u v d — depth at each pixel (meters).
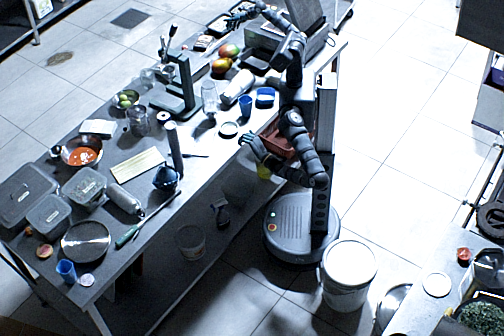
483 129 3.926
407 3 5.076
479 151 3.783
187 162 2.627
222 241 3.120
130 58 4.646
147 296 2.901
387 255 3.263
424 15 4.935
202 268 3.007
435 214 3.443
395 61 4.477
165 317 3.054
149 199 2.488
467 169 3.678
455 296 2.142
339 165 3.750
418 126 3.968
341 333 2.947
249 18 2.835
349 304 2.948
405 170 3.696
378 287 3.123
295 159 3.504
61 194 2.527
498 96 3.668
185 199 2.481
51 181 2.490
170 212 2.436
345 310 3.007
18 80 4.553
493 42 1.513
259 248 3.341
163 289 2.927
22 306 3.108
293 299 3.102
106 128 2.762
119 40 4.838
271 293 3.134
